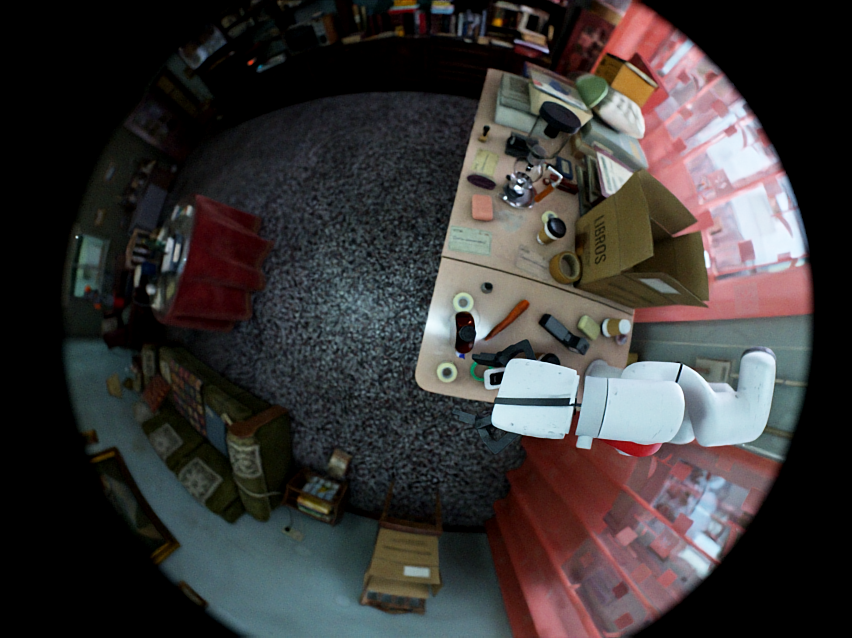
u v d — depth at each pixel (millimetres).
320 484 1156
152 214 916
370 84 1329
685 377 157
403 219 1381
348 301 1355
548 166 436
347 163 1396
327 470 1194
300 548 665
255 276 1212
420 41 767
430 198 1390
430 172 1399
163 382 801
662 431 115
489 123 642
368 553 845
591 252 527
